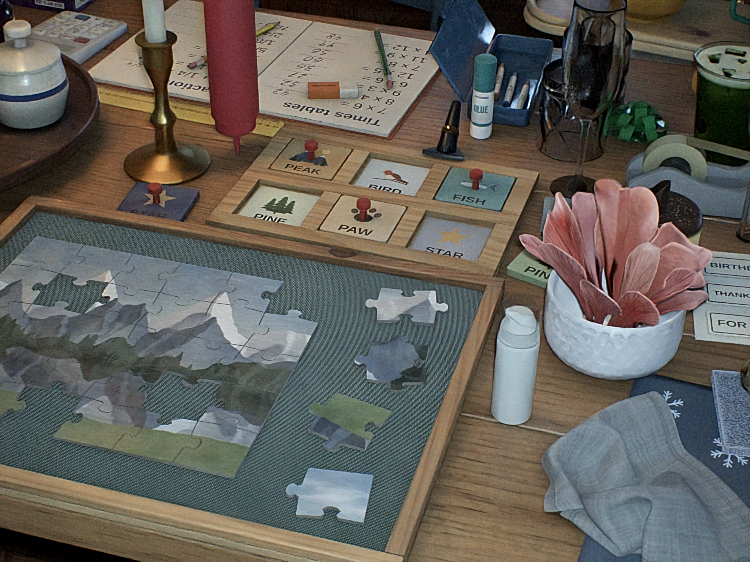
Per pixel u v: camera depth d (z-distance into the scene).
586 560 0.932
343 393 1.070
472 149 1.437
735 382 1.089
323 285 1.199
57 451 1.007
